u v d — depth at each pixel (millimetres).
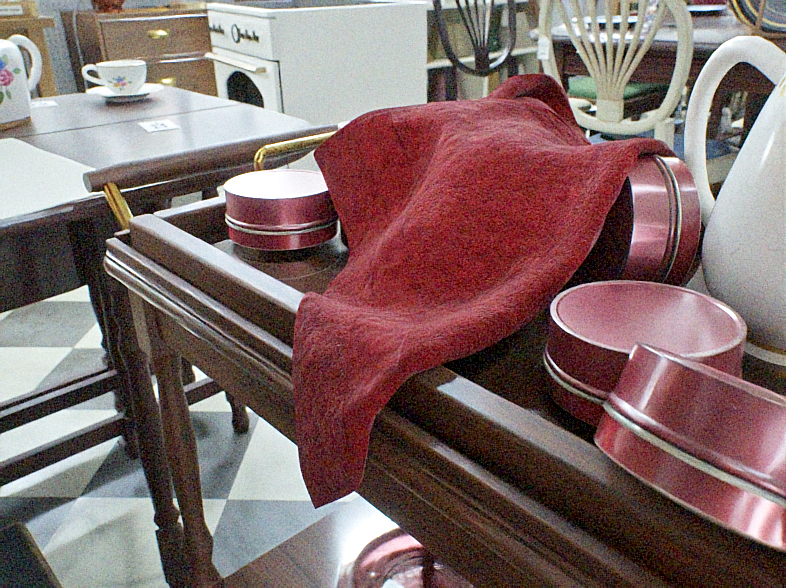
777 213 385
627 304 399
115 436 1469
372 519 950
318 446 400
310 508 1402
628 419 281
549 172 489
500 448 349
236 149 850
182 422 728
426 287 482
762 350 436
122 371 1387
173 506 1116
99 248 906
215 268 541
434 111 576
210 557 812
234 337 499
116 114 1271
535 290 433
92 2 2991
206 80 3338
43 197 819
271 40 2181
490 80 4750
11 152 1018
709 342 355
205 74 3326
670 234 458
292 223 599
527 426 346
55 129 1161
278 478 1486
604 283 427
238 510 1402
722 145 2050
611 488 305
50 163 958
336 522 946
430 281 483
